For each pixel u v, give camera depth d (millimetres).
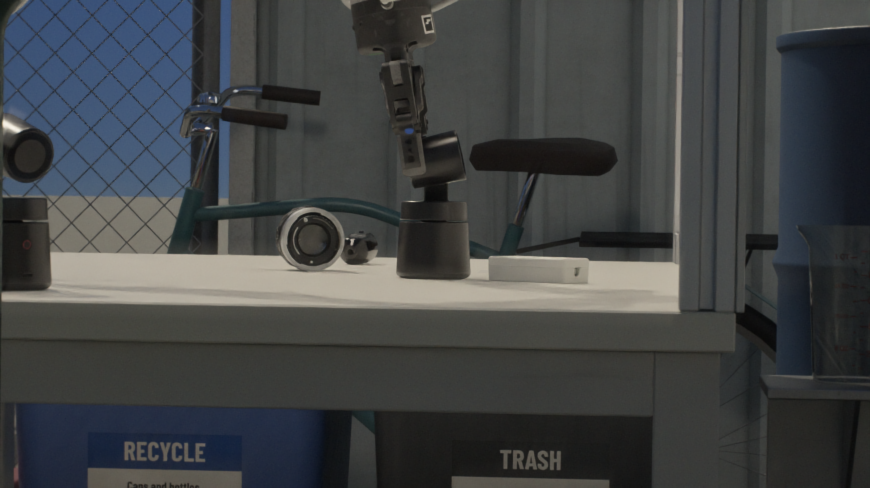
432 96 5113
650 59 5050
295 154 5122
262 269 2506
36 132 1930
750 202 5066
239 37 5111
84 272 2348
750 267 5069
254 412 3172
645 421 3133
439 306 1761
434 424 3155
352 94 5127
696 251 1733
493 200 5108
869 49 2982
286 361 1769
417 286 2121
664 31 5063
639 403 1748
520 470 3149
